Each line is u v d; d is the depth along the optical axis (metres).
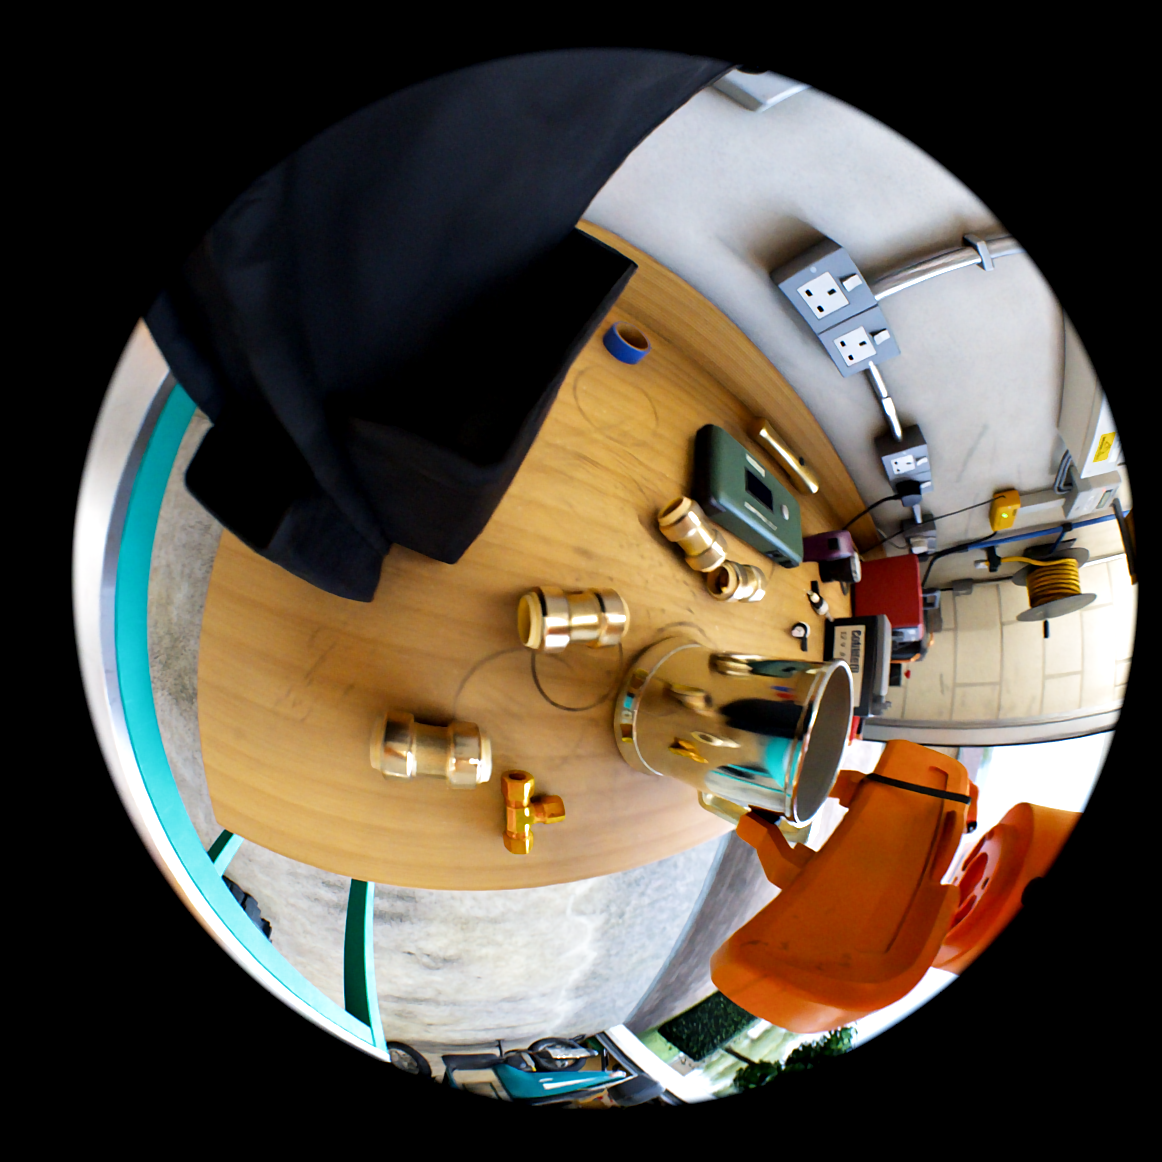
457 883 0.107
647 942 0.959
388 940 0.361
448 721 0.131
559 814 0.136
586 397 0.202
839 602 0.453
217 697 0.056
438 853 0.108
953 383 0.153
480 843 0.123
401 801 0.107
